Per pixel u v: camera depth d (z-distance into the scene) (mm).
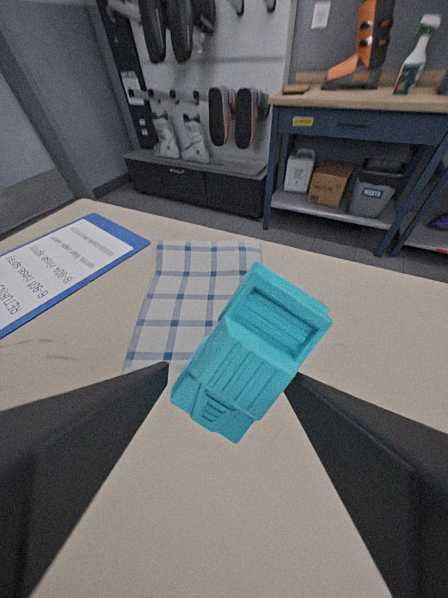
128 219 517
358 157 1575
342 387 251
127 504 192
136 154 2034
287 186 1694
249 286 79
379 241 1621
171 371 265
